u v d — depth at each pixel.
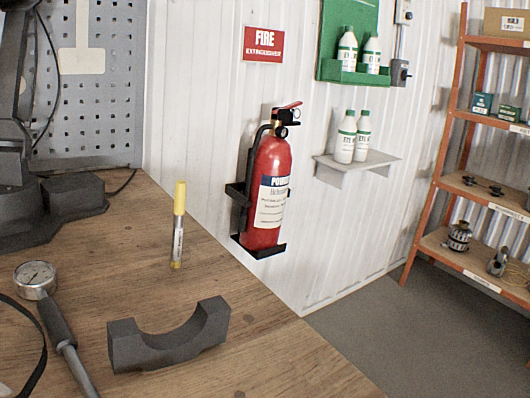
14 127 0.535
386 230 1.656
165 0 0.820
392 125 1.396
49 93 0.744
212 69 0.941
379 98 1.283
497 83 1.417
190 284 0.446
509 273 1.201
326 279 1.507
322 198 1.307
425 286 1.624
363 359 1.201
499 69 1.396
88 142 0.811
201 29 0.902
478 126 1.540
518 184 1.334
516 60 1.293
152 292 0.427
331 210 1.363
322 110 1.173
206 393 0.280
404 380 1.054
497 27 1.152
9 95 0.545
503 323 1.215
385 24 1.203
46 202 0.615
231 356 0.324
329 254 1.459
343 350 1.266
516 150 1.331
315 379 0.287
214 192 1.070
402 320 1.393
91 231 0.573
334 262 1.501
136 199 0.708
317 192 1.286
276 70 1.039
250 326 0.367
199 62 0.927
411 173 1.603
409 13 1.161
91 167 0.880
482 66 1.474
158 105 0.892
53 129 0.769
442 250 1.480
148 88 0.883
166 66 0.892
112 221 0.612
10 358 0.303
